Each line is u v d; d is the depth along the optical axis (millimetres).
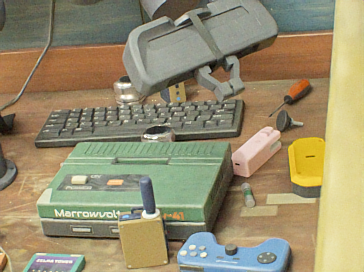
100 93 1815
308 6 1707
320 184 1349
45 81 1846
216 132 1567
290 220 1316
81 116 1674
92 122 1645
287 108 1646
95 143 1477
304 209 1337
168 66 1114
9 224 1406
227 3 1172
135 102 1725
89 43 1818
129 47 1110
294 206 1348
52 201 1327
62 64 1822
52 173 1539
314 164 1383
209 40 1136
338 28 715
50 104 1799
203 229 1281
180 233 1293
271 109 1651
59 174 1398
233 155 1452
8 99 1850
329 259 443
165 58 1118
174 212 1278
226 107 1629
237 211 1357
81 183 1359
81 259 1270
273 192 1392
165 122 1616
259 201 1374
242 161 1434
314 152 1417
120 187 1337
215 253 1220
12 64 1840
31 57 1826
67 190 1349
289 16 1723
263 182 1423
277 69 1750
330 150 541
